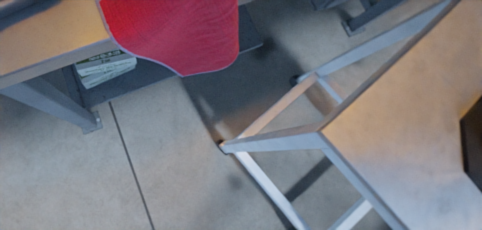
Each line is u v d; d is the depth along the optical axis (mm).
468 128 447
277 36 1317
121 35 384
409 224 427
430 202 433
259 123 1028
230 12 380
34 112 1255
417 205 433
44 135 1233
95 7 392
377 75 500
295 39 1313
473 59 481
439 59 482
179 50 508
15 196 1181
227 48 484
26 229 1153
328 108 1243
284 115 1239
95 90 1098
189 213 1159
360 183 463
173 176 1191
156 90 1269
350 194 1166
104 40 384
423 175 442
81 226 1153
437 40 489
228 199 1169
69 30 386
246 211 1158
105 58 973
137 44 407
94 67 973
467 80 473
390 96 469
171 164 1201
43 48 381
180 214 1159
